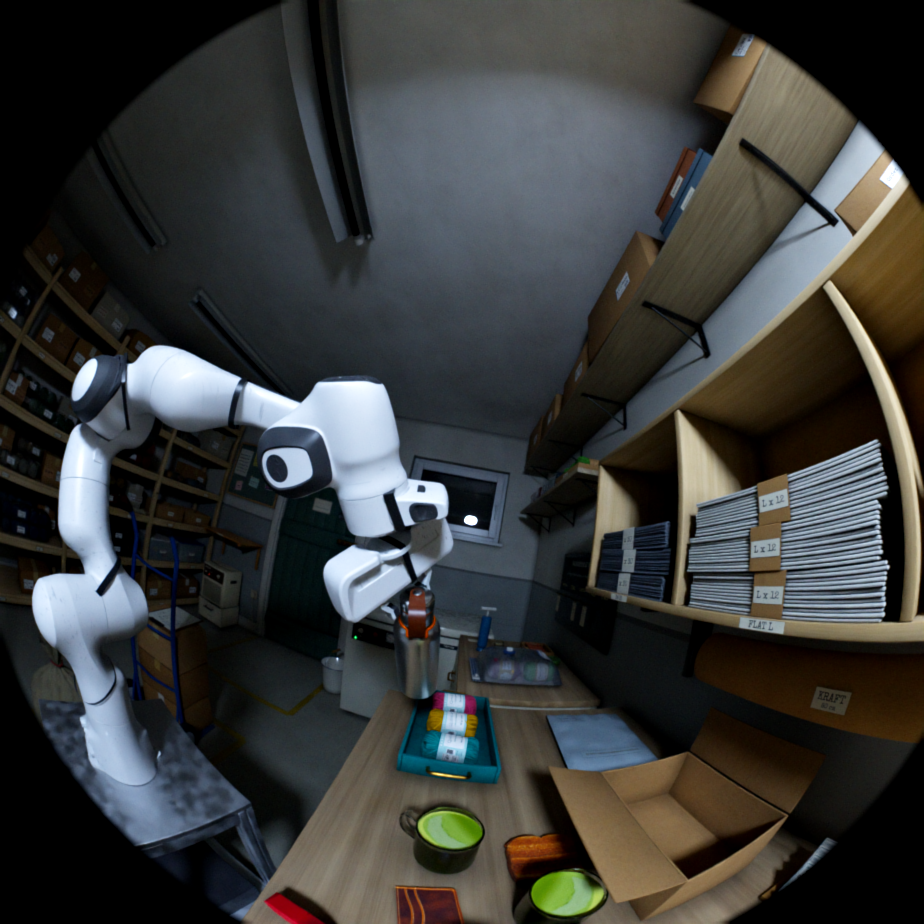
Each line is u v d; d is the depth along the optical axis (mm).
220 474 2467
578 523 1661
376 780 306
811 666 154
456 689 887
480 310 1325
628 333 858
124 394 185
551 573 1966
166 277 855
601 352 988
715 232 406
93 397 132
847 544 120
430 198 753
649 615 783
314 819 160
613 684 829
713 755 233
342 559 316
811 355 220
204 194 471
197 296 1056
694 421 462
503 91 332
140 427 245
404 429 2739
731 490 430
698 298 621
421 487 348
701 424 462
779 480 228
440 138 511
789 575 187
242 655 1573
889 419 76
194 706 618
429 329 1514
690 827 138
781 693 175
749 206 288
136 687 426
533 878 109
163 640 617
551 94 321
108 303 566
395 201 762
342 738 1151
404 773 348
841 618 102
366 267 1096
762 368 294
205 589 1816
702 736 285
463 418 2577
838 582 120
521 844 183
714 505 347
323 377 2172
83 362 514
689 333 761
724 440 458
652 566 486
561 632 1490
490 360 1717
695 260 510
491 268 1064
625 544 599
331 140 423
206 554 2157
